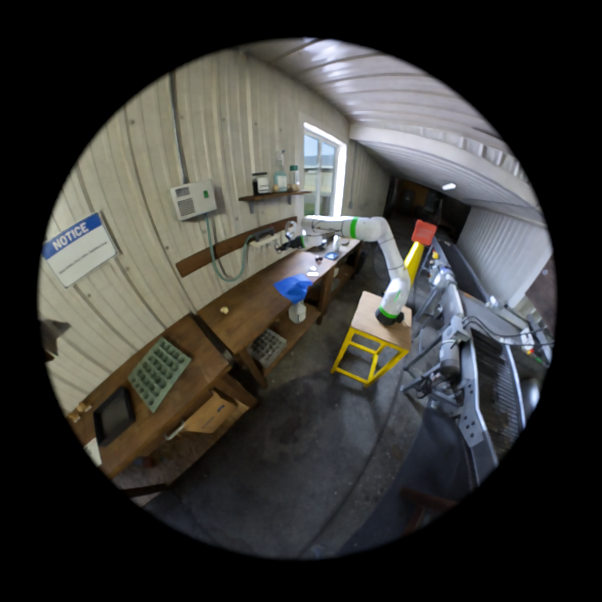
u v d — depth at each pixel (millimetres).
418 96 390
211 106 359
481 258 2138
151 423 353
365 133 1154
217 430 856
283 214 1168
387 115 813
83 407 250
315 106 750
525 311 790
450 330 719
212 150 518
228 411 916
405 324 864
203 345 659
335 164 1509
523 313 819
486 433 208
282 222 1146
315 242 1030
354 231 723
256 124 582
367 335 849
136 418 345
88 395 315
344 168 1527
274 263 1294
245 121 528
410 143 957
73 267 234
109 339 444
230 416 953
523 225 840
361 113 886
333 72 390
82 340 314
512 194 546
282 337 1471
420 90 325
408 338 783
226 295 984
